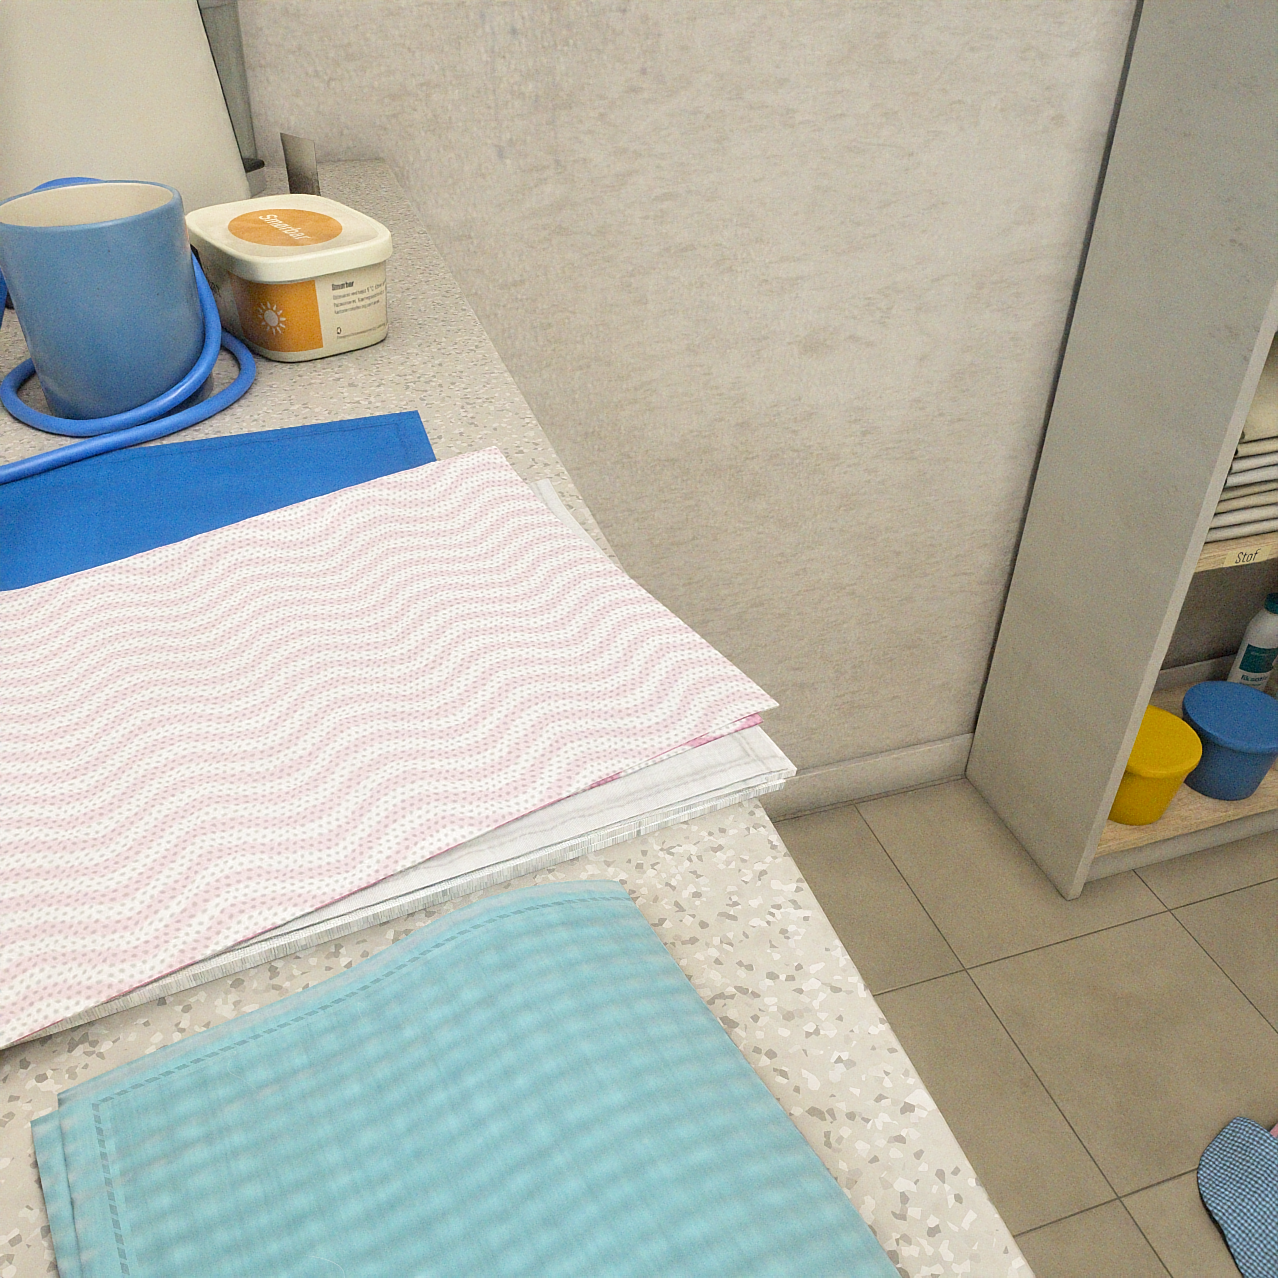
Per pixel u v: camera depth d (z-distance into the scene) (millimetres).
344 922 267
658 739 317
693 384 1161
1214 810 1457
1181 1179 1138
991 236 1169
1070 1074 1240
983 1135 1181
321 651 348
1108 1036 1280
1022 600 1430
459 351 581
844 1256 196
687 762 312
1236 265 1011
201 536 393
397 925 273
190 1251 195
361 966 244
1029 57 1069
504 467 438
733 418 1199
